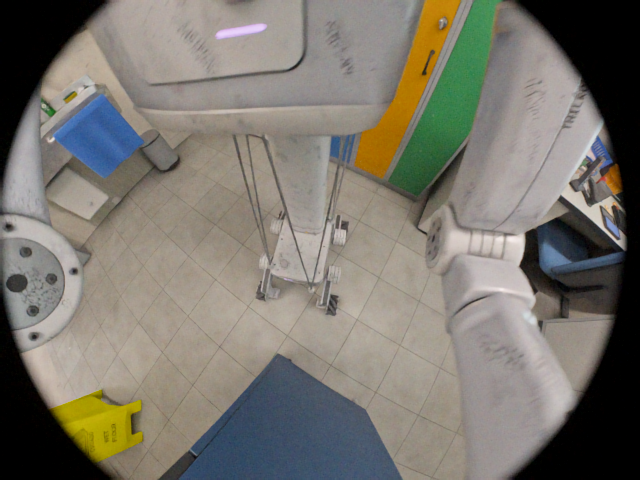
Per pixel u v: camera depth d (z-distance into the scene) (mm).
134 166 1390
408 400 800
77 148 679
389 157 1113
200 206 1332
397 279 1076
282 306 1031
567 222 935
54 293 79
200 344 942
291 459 265
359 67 104
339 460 318
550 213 535
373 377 863
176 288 1077
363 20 79
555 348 681
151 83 114
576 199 441
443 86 623
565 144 72
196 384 850
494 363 85
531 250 1110
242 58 95
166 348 925
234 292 1067
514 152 93
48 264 78
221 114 131
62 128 574
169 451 674
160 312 1013
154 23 72
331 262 1131
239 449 231
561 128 68
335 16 77
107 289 1067
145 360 888
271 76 107
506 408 62
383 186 1363
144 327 970
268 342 952
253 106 127
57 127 574
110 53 98
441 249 184
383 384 845
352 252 1154
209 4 66
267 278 853
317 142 378
